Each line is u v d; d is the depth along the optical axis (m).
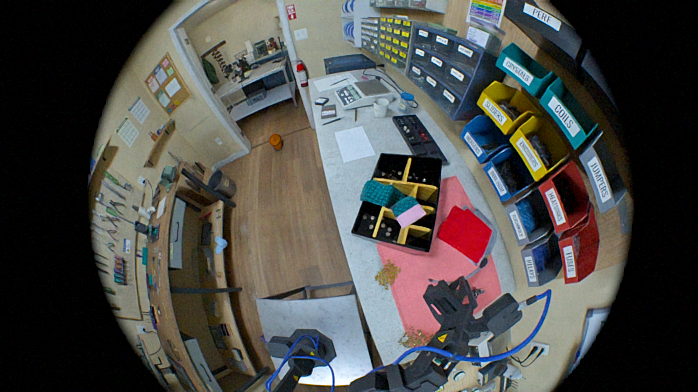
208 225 1.126
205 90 0.782
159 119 0.522
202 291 0.624
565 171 0.144
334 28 0.829
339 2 0.576
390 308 0.371
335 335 0.464
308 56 1.034
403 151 0.588
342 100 0.697
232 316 0.823
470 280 0.385
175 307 0.448
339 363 0.403
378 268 0.421
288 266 1.235
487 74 0.228
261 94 1.935
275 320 0.477
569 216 0.118
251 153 1.799
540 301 0.208
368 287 0.399
